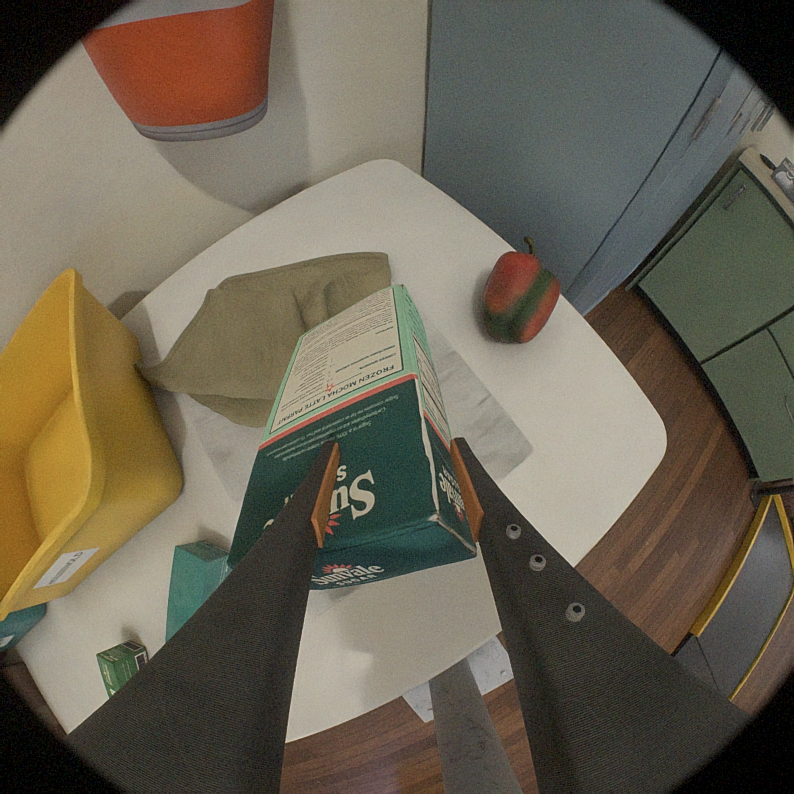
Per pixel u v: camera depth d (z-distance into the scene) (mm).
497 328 281
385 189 385
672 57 83
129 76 96
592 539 255
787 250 379
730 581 741
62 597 222
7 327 201
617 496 266
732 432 986
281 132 315
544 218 373
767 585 693
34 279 205
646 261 1266
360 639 235
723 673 583
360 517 88
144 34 69
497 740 382
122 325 291
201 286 345
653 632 774
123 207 250
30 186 125
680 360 1101
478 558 256
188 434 291
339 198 381
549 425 289
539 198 355
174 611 196
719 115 110
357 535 83
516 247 464
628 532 910
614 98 167
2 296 171
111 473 168
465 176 439
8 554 168
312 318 301
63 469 273
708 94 85
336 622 240
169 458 263
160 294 346
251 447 286
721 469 948
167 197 287
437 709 540
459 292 331
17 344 192
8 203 112
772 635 554
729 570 794
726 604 719
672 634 755
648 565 865
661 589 828
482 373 304
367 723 734
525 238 264
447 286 334
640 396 295
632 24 81
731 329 751
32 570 117
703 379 1058
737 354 768
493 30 187
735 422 892
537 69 201
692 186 340
